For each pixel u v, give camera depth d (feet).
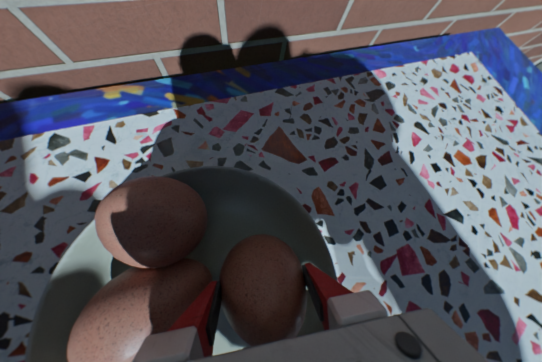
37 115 0.598
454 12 1.189
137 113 0.645
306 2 0.829
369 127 0.747
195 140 0.634
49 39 0.655
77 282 0.400
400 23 1.124
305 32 0.966
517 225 0.687
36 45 0.658
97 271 0.434
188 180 0.496
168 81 0.704
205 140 0.638
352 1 0.896
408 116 0.793
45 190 0.526
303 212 0.472
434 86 0.876
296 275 0.345
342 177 0.659
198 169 0.472
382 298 0.547
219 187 0.539
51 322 0.357
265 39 0.927
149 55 0.815
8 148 0.550
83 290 0.409
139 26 0.707
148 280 0.349
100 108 0.634
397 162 0.710
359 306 0.229
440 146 0.762
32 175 0.535
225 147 0.639
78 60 0.743
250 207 0.561
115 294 0.325
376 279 0.562
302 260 0.516
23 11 0.574
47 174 0.540
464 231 0.651
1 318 0.429
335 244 0.580
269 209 0.549
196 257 0.508
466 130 0.810
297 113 0.725
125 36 0.721
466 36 1.056
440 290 0.575
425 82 0.877
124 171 0.571
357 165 0.683
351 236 0.595
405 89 0.845
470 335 0.545
